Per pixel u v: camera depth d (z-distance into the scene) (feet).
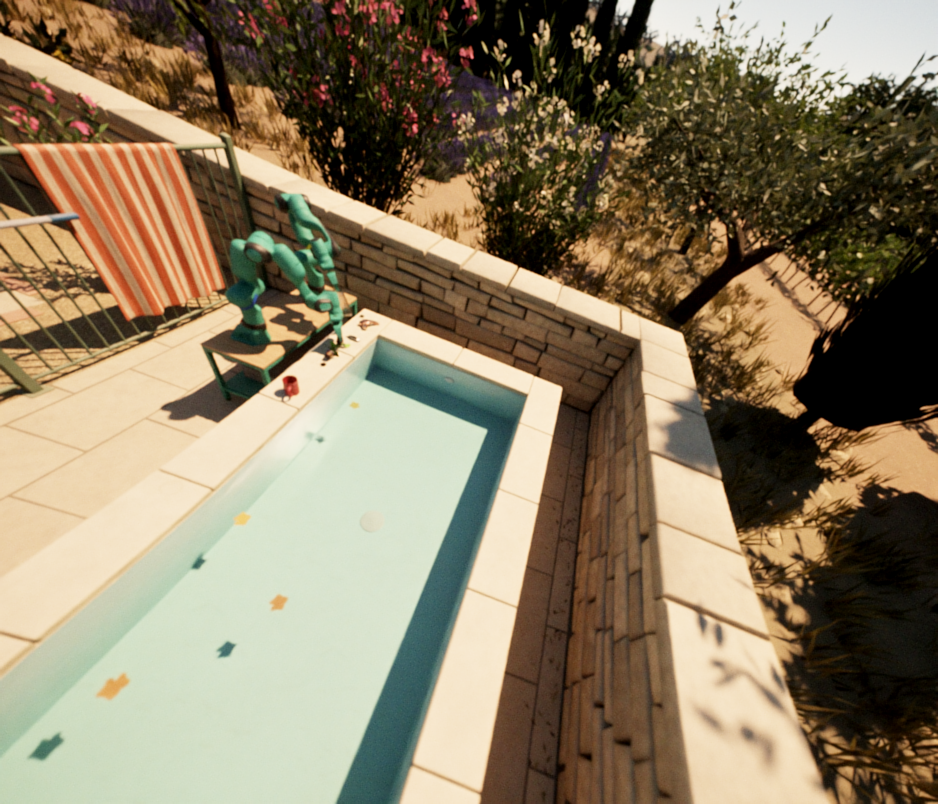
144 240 7.805
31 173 6.252
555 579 7.460
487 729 4.190
